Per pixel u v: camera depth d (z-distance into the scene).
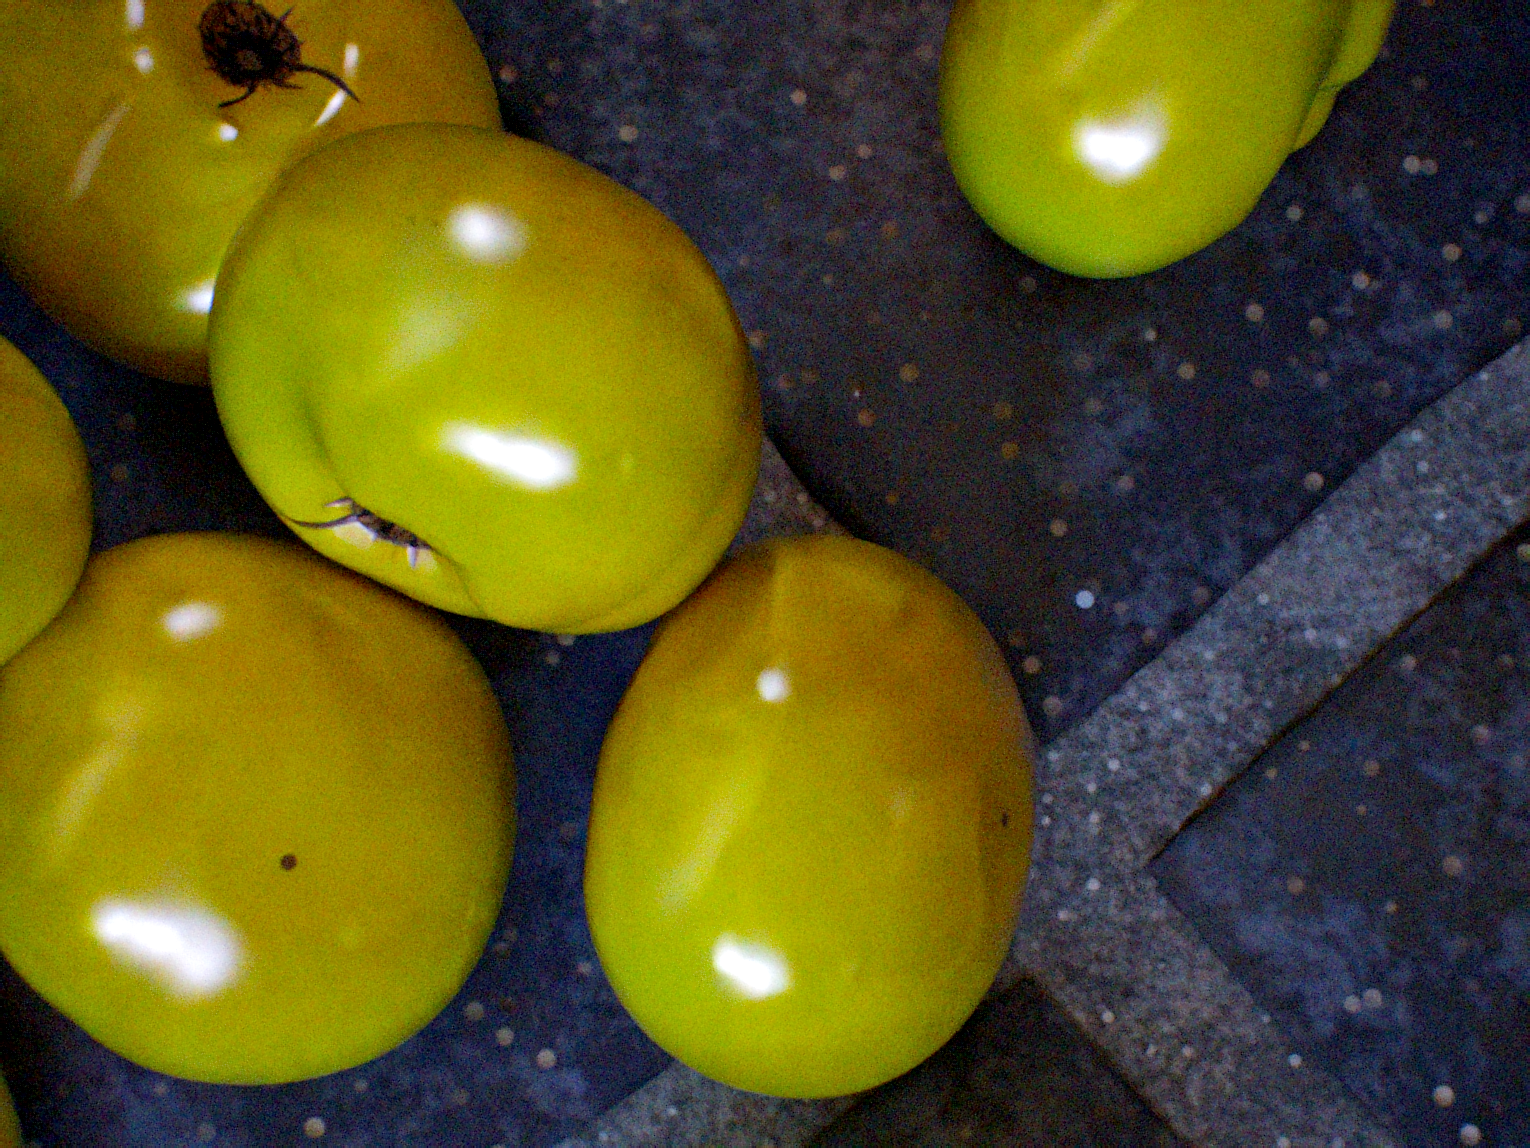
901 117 0.642
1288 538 0.625
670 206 0.639
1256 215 0.637
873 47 0.646
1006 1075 0.601
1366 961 0.605
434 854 0.553
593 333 0.499
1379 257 0.634
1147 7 0.548
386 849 0.547
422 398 0.500
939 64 0.592
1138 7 0.549
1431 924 0.606
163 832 0.534
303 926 0.543
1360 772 0.612
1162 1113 0.602
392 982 0.556
